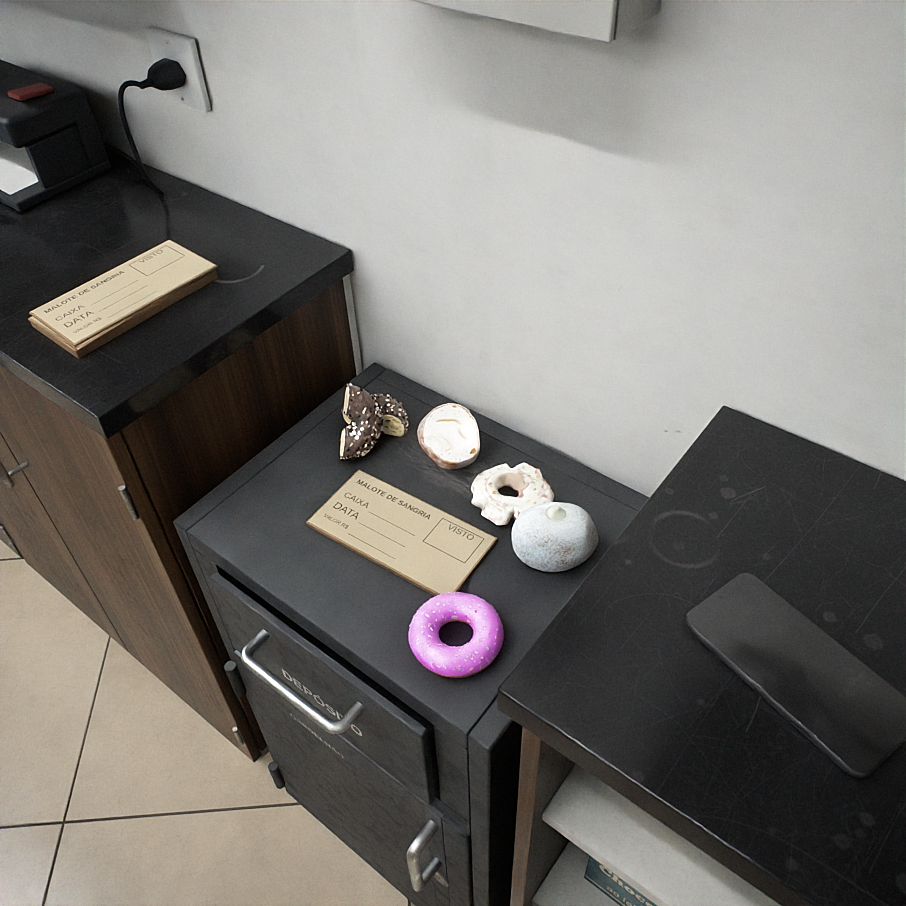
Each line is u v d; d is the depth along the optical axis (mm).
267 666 969
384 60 797
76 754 1515
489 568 852
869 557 644
